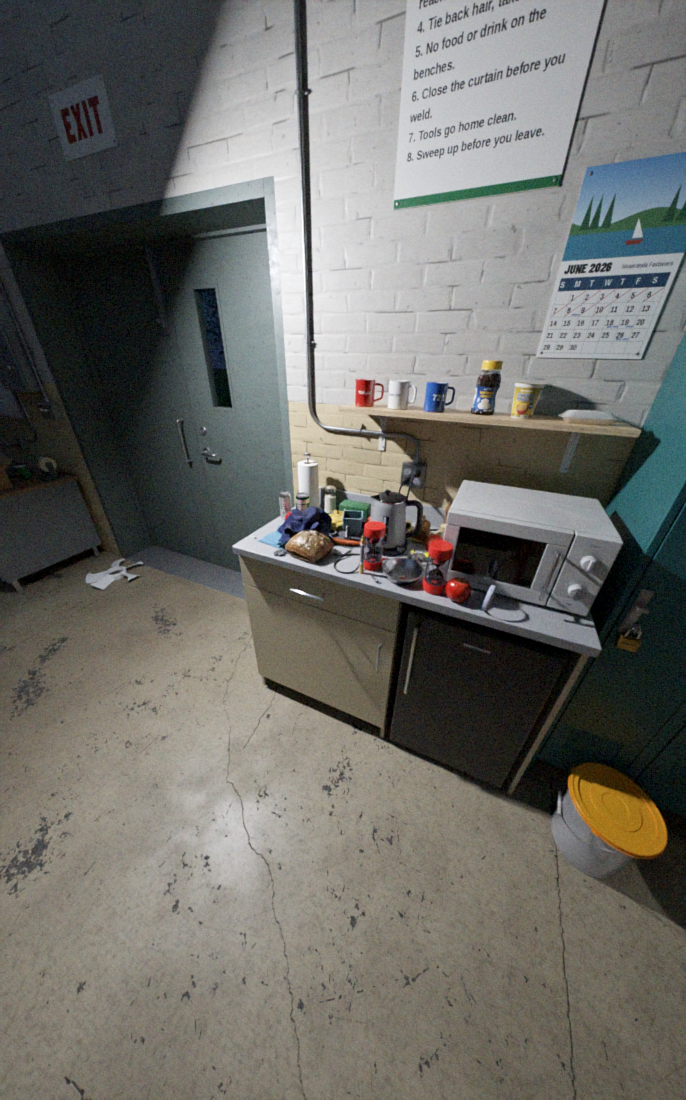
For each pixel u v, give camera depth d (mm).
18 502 2348
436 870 1182
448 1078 838
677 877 1181
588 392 1123
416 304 1212
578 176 922
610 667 1067
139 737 1571
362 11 949
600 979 980
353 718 1679
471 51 899
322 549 1237
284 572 1324
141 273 1914
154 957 997
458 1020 913
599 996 953
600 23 802
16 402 2521
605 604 1044
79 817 1294
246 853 1211
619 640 989
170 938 1030
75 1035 879
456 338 1208
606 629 1018
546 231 995
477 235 1061
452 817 1322
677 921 1086
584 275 1000
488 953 1018
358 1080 833
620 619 986
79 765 1458
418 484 1459
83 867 1168
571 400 1151
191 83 1192
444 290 1159
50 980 956
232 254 1657
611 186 904
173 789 1385
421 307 1209
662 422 967
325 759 1503
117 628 2196
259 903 1101
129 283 1977
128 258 1905
